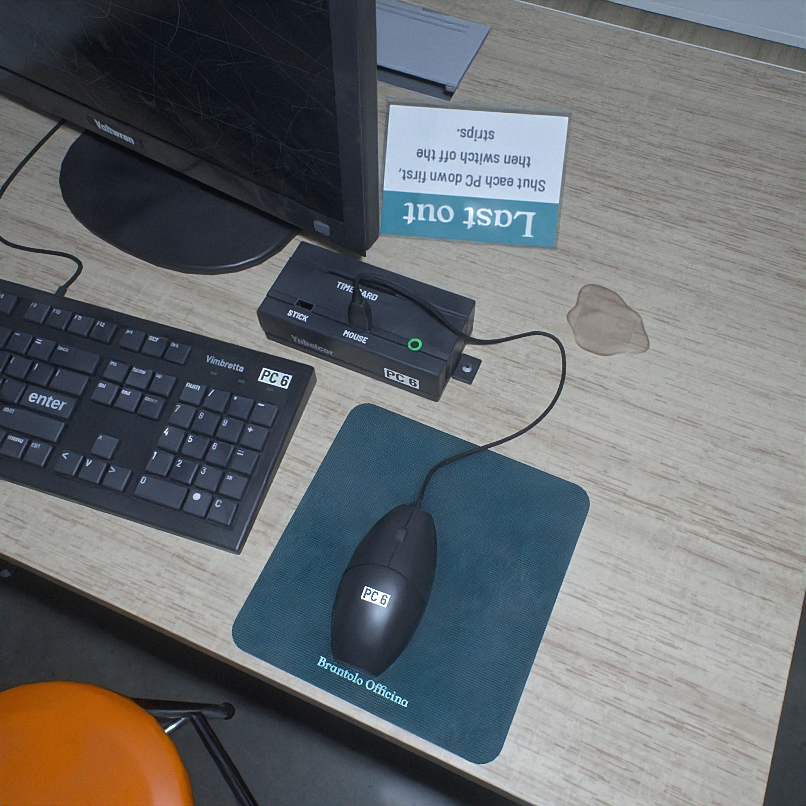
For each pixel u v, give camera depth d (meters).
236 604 0.543
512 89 0.778
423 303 0.548
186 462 0.570
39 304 0.628
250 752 1.369
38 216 0.710
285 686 0.521
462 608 0.537
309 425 0.607
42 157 0.744
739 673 0.517
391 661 0.511
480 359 0.629
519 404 0.613
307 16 0.434
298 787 1.342
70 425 0.592
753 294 0.658
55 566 0.558
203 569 0.555
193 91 0.531
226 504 0.556
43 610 1.491
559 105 0.767
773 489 0.577
